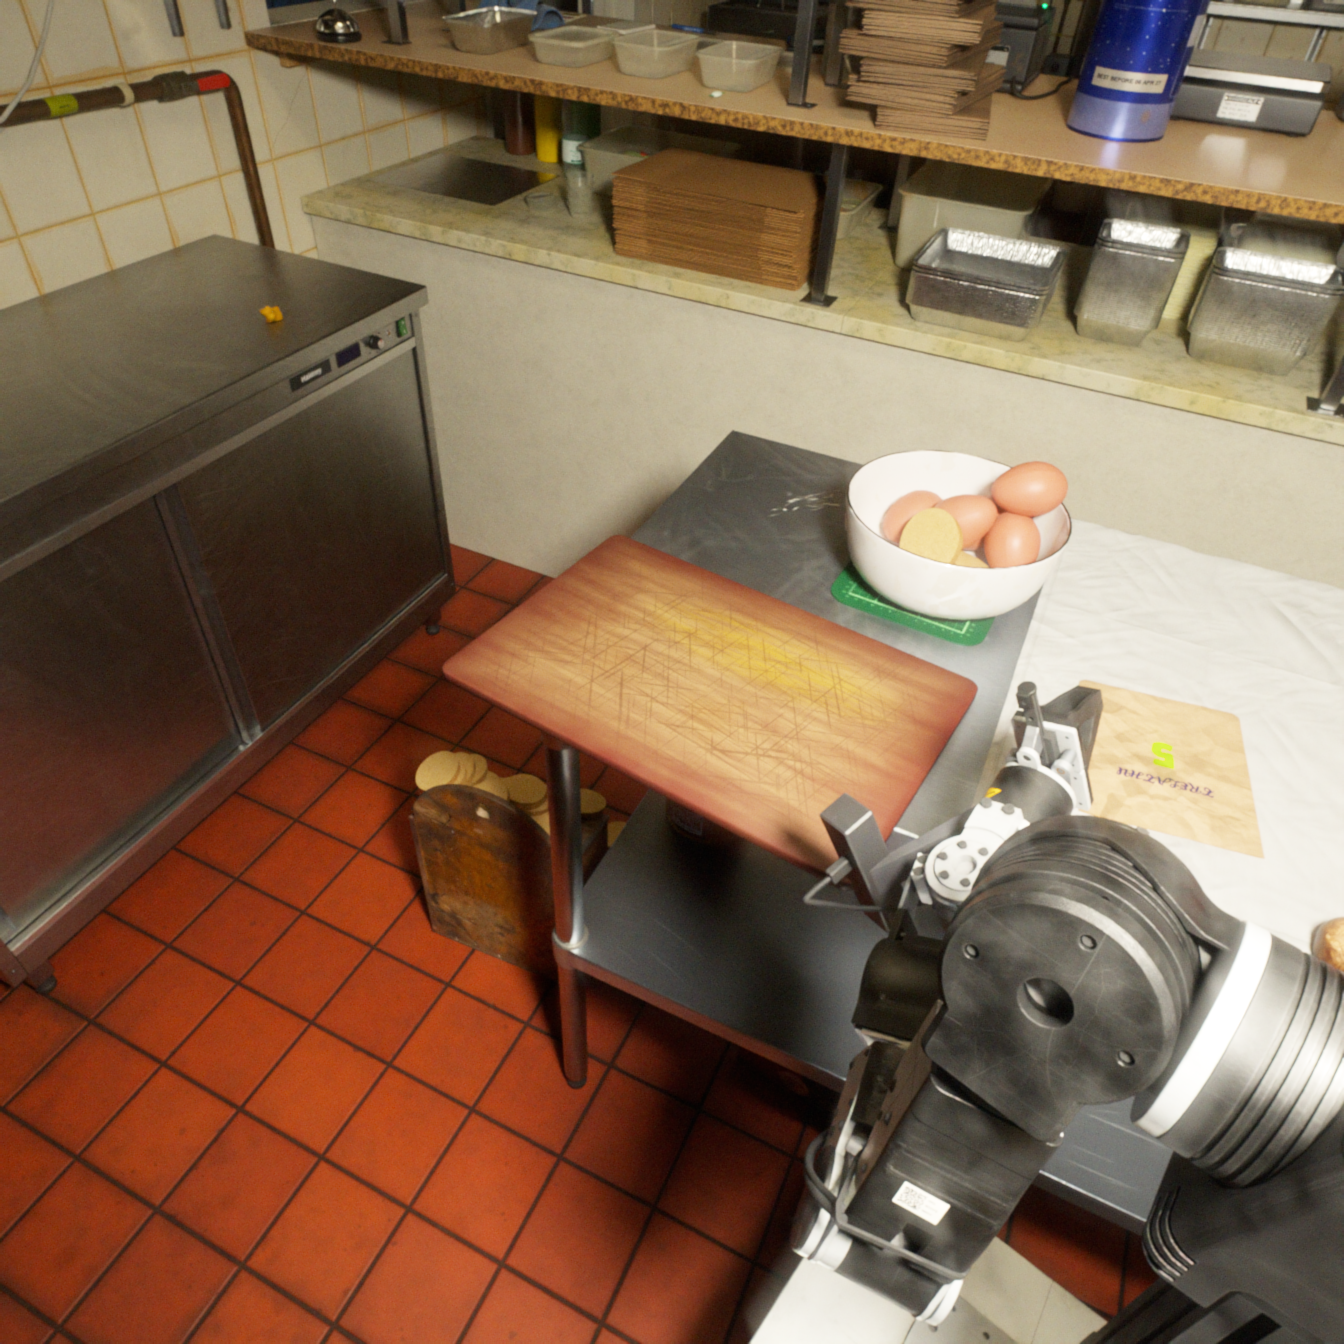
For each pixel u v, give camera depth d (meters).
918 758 0.871
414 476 2.043
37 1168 1.425
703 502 1.204
